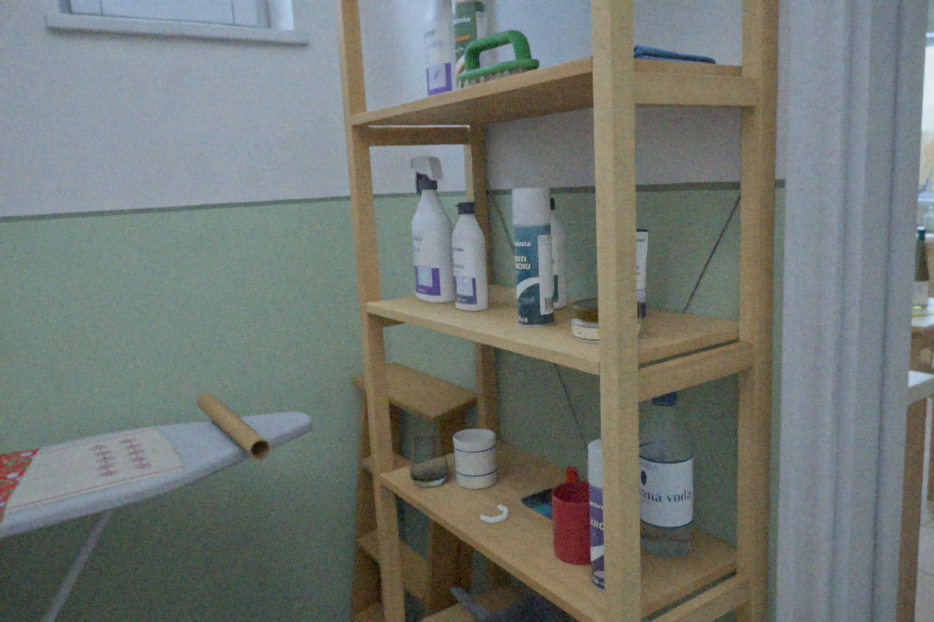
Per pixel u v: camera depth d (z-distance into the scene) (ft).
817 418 3.096
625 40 2.568
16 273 4.879
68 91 4.926
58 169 4.946
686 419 3.774
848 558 3.125
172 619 5.731
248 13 5.977
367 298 4.550
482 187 4.939
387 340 6.525
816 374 3.074
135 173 5.216
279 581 6.205
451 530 4.014
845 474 3.082
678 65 2.878
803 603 3.293
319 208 6.023
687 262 3.625
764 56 3.012
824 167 2.916
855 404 3.003
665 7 3.519
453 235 4.063
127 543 5.476
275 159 5.770
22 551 5.089
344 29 4.265
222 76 5.473
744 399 3.311
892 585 3.380
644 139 3.745
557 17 4.157
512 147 4.673
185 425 5.140
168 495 5.604
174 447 4.700
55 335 5.050
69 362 5.118
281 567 6.201
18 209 4.843
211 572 5.864
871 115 2.816
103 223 5.137
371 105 6.177
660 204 3.717
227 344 5.725
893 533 3.240
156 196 5.311
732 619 3.705
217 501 5.825
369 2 5.993
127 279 5.266
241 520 5.955
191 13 5.735
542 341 3.208
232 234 5.649
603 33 2.555
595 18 2.577
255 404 5.908
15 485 4.181
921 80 2.999
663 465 3.425
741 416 3.338
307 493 6.257
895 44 2.855
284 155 5.807
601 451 3.157
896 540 3.350
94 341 5.192
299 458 6.179
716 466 3.653
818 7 2.856
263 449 4.506
